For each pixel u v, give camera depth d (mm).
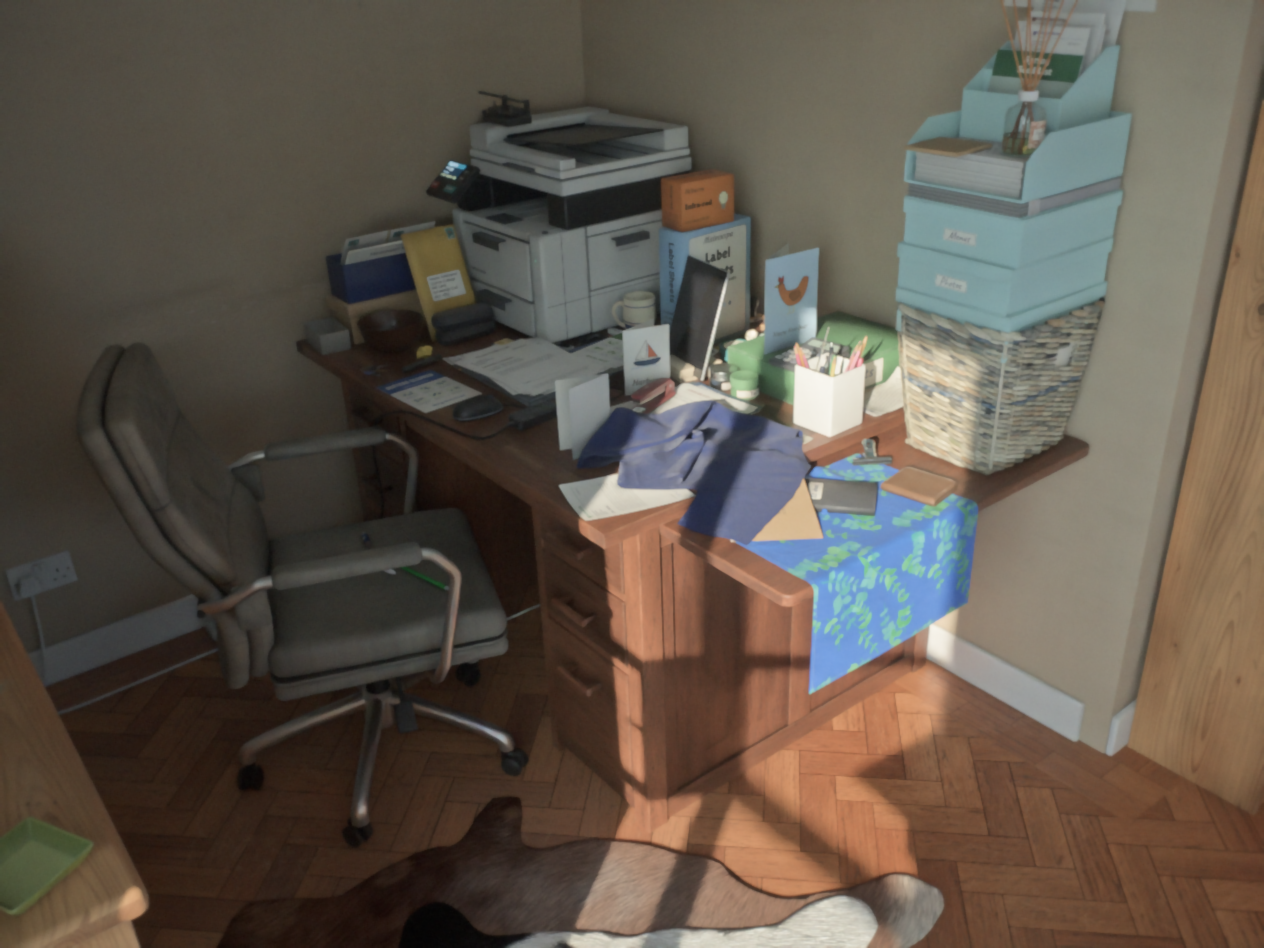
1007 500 2473
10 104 2378
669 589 2099
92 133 2493
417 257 2774
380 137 2909
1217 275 2026
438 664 2232
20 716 1194
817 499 2031
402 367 2612
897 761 2477
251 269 2818
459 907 2151
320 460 3120
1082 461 2289
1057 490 2359
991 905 2113
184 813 2414
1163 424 2122
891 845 2257
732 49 2721
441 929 2100
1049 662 2518
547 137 2762
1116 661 2373
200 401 2852
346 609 2258
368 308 2793
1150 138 1976
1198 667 2289
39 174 2456
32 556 2725
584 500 2010
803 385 2223
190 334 2778
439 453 2780
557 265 2659
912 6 2281
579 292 2727
